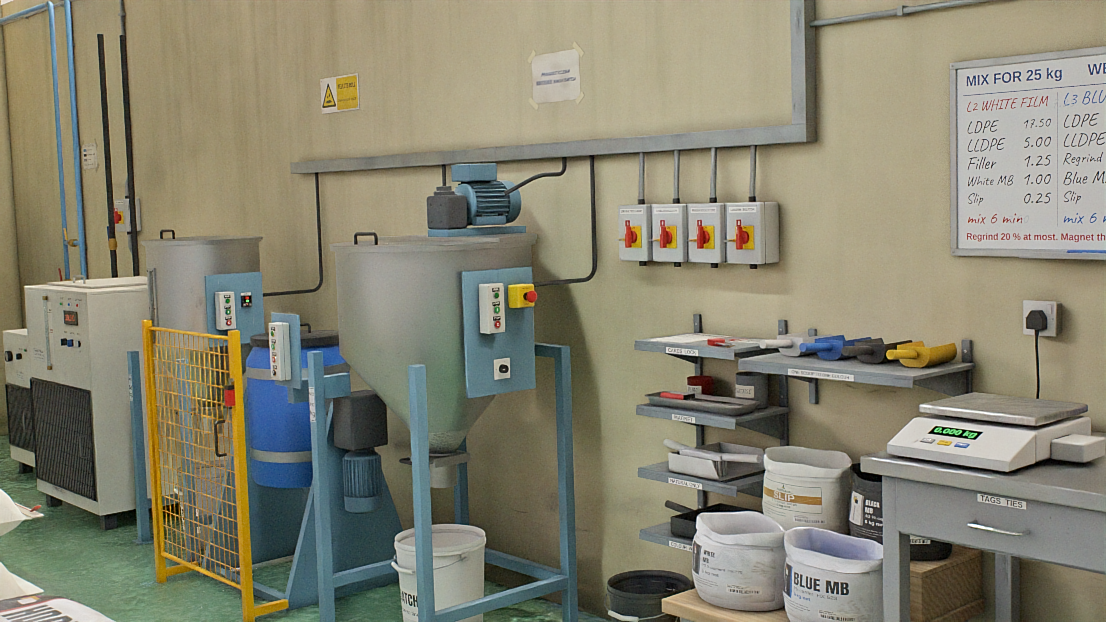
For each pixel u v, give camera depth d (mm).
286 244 6034
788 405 3884
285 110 5945
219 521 5300
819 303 3769
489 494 5022
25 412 7124
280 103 5973
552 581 4401
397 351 4118
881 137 3566
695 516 4013
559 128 4552
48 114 8109
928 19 3429
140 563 5472
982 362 3390
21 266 8683
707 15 4001
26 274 8624
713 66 3999
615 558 4511
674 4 4100
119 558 5560
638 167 4276
